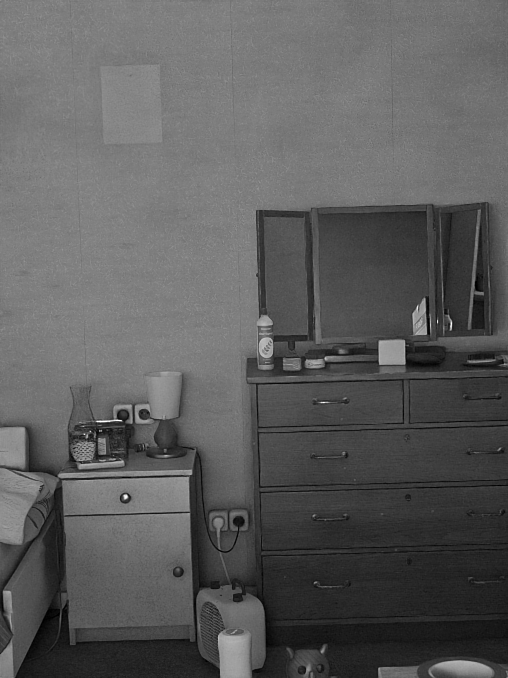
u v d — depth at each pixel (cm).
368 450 400.4
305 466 400.9
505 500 402.3
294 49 433.0
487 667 164.7
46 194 437.9
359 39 432.7
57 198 438.0
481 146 436.7
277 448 400.3
